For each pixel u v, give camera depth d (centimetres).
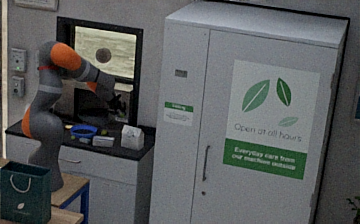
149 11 438.4
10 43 477.5
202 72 370.7
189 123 382.5
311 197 373.1
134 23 444.2
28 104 463.2
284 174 374.6
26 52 475.8
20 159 456.6
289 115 363.2
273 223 386.0
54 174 384.4
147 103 459.3
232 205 390.4
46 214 348.0
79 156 441.5
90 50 1002.5
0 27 468.8
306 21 389.8
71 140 445.5
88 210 410.6
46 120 372.5
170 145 390.5
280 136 368.4
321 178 448.3
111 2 444.5
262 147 373.6
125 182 436.9
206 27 362.1
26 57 477.0
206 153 379.5
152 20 439.7
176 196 399.8
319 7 404.8
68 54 369.1
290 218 381.8
